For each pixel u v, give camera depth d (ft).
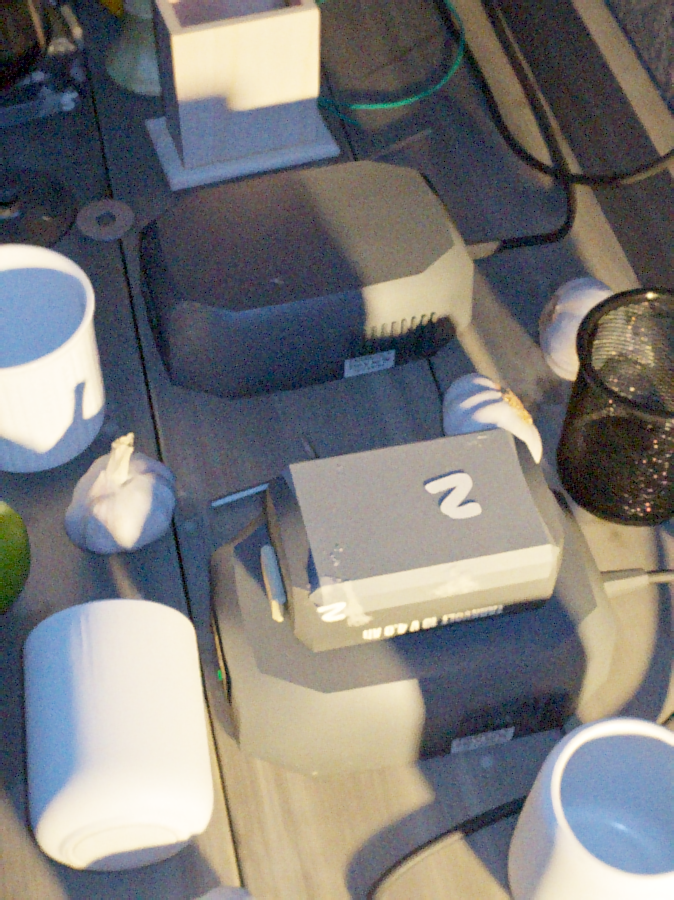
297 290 2.433
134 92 3.087
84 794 1.789
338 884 1.970
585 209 2.887
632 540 2.359
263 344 2.431
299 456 2.457
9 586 2.135
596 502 2.353
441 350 2.627
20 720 2.121
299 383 2.532
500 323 2.675
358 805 2.046
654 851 1.977
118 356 2.597
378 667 1.963
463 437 1.980
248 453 2.458
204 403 2.529
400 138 3.020
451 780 2.074
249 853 1.996
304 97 2.855
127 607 1.957
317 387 2.560
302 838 2.012
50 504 2.378
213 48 2.682
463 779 2.075
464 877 1.980
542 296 2.724
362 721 1.953
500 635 2.000
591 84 2.826
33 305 2.413
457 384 2.378
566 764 1.860
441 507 1.900
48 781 1.823
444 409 2.393
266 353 2.450
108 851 1.864
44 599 2.258
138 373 2.571
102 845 1.844
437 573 1.842
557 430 2.509
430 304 2.488
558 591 2.050
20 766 2.073
